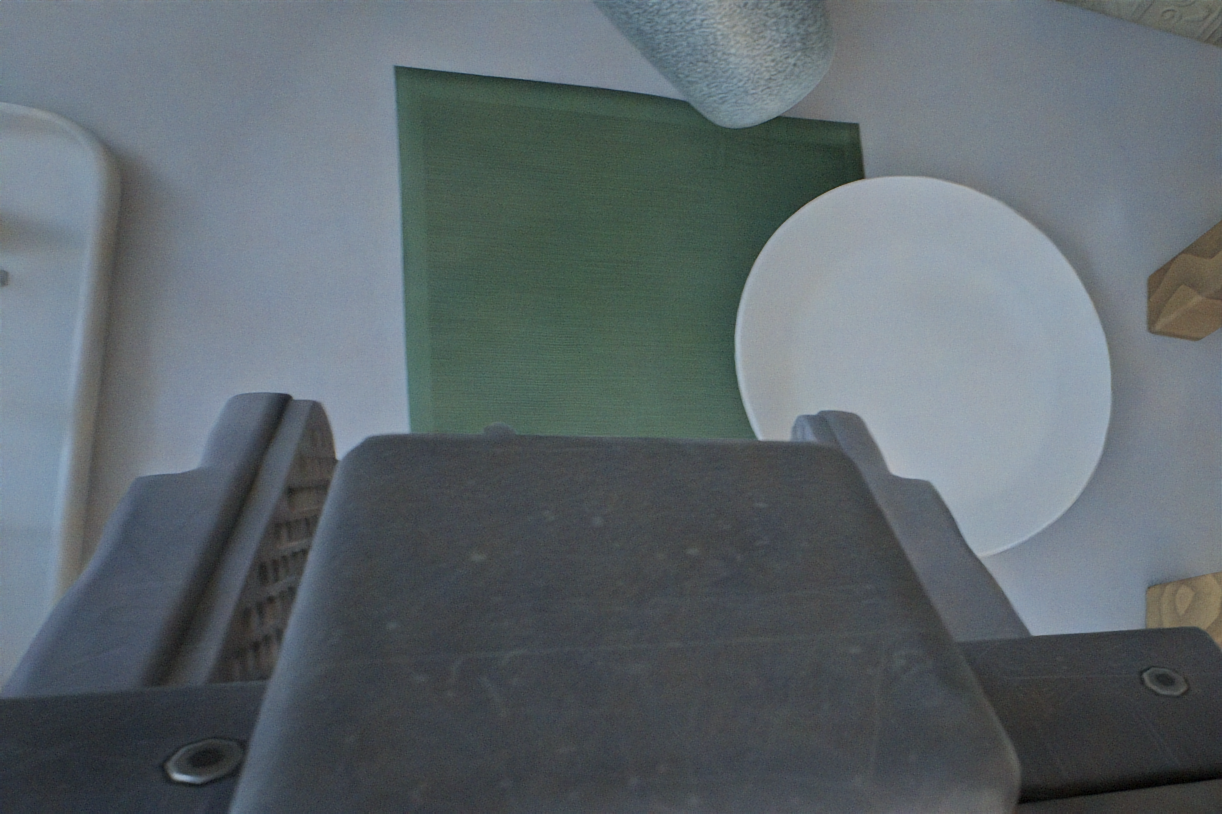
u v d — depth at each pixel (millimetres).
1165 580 517
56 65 373
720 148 455
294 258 394
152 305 377
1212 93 555
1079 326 495
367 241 404
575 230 431
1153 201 535
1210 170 550
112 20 380
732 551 56
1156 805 77
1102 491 509
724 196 454
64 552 349
